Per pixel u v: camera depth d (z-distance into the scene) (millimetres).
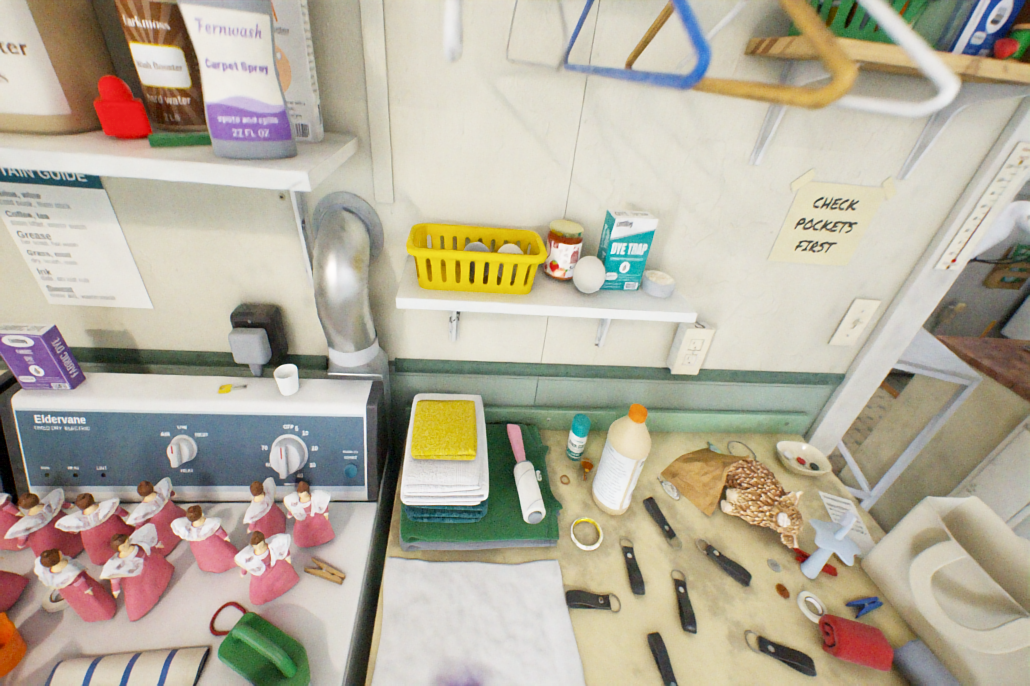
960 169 759
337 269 651
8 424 688
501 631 643
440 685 580
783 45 557
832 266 847
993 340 1771
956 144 734
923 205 791
